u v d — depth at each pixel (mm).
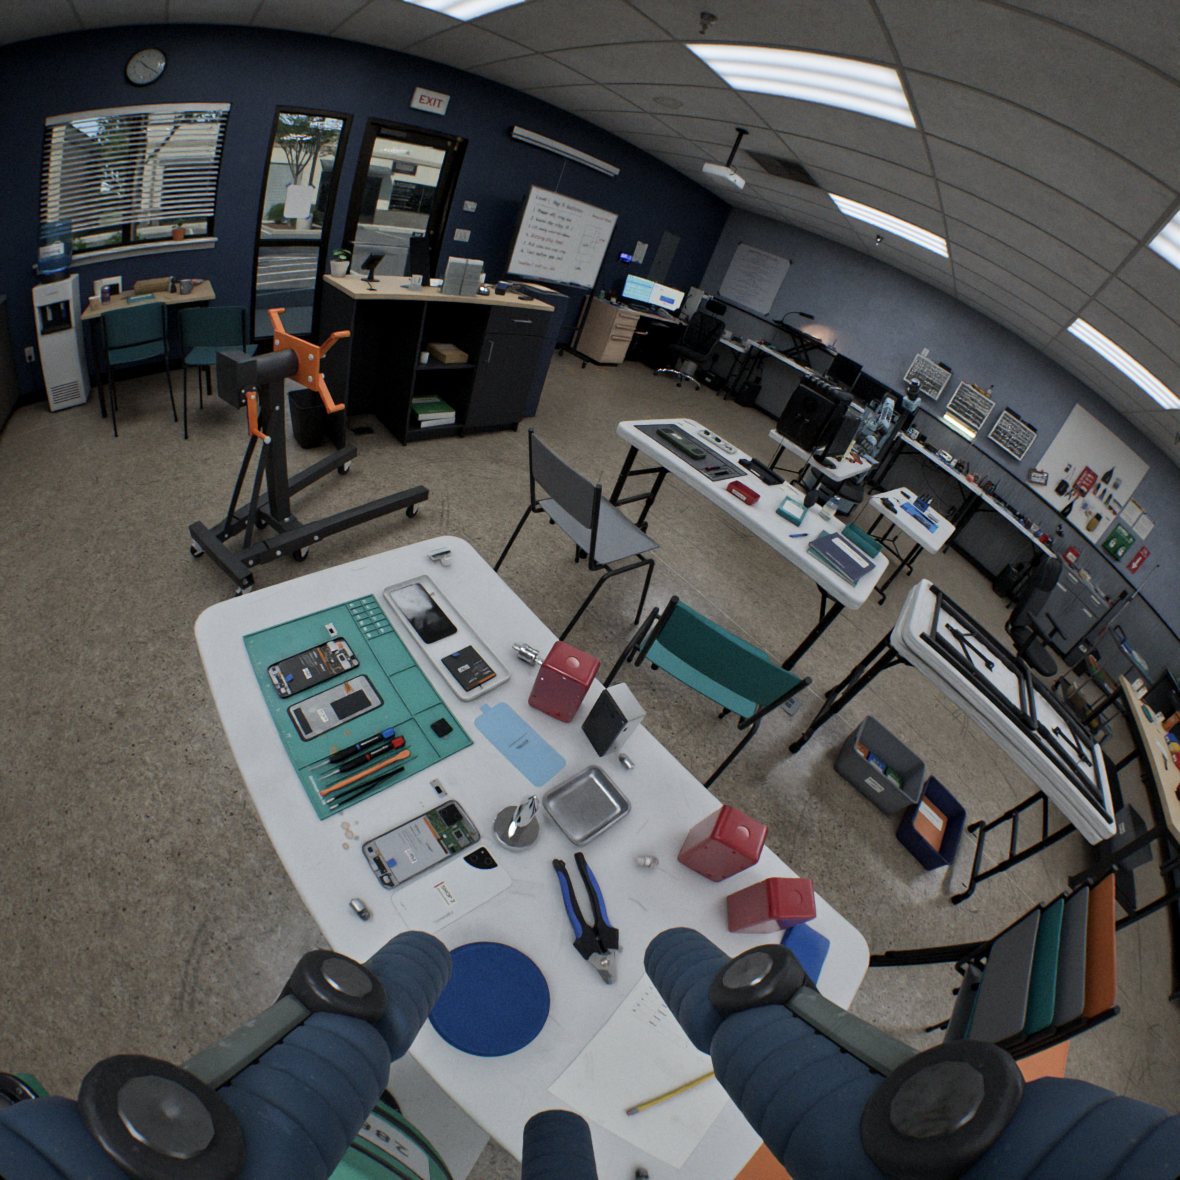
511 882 545
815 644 2450
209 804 981
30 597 1071
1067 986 372
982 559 4784
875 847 1527
